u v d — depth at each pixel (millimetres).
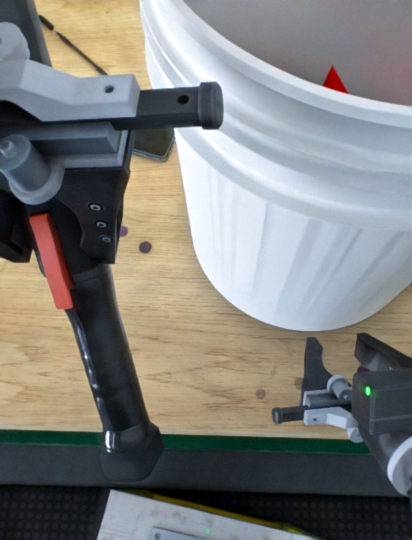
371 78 540
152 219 598
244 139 267
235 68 227
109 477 265
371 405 290
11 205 227
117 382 252
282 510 1233
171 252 580
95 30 723
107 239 203
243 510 1234
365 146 239
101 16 735
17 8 203
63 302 229
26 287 563
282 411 383
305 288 422
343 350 532
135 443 260
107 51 707
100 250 216
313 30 505
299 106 230
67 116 144
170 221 596
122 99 136
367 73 538
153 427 277
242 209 348
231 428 501
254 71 222
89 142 146
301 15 489
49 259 224
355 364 526
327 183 274
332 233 323
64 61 700
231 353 532
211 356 531
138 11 738
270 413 507
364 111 212
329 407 389
